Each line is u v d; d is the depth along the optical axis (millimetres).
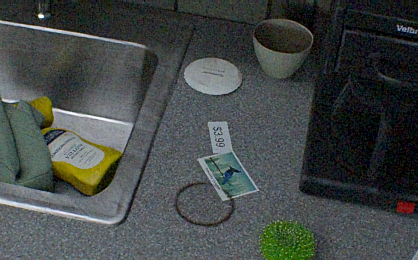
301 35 1422
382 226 1184
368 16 1010
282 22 1426
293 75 1426
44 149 1397
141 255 1113
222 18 1536
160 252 1119
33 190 1180
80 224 1144
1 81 1557
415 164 1229
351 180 1194
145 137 1279
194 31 1498
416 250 1155
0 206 1155
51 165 1391
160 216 1167
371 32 1025
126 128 1548
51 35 1474
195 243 1136
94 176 1380
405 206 1183
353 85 1148
